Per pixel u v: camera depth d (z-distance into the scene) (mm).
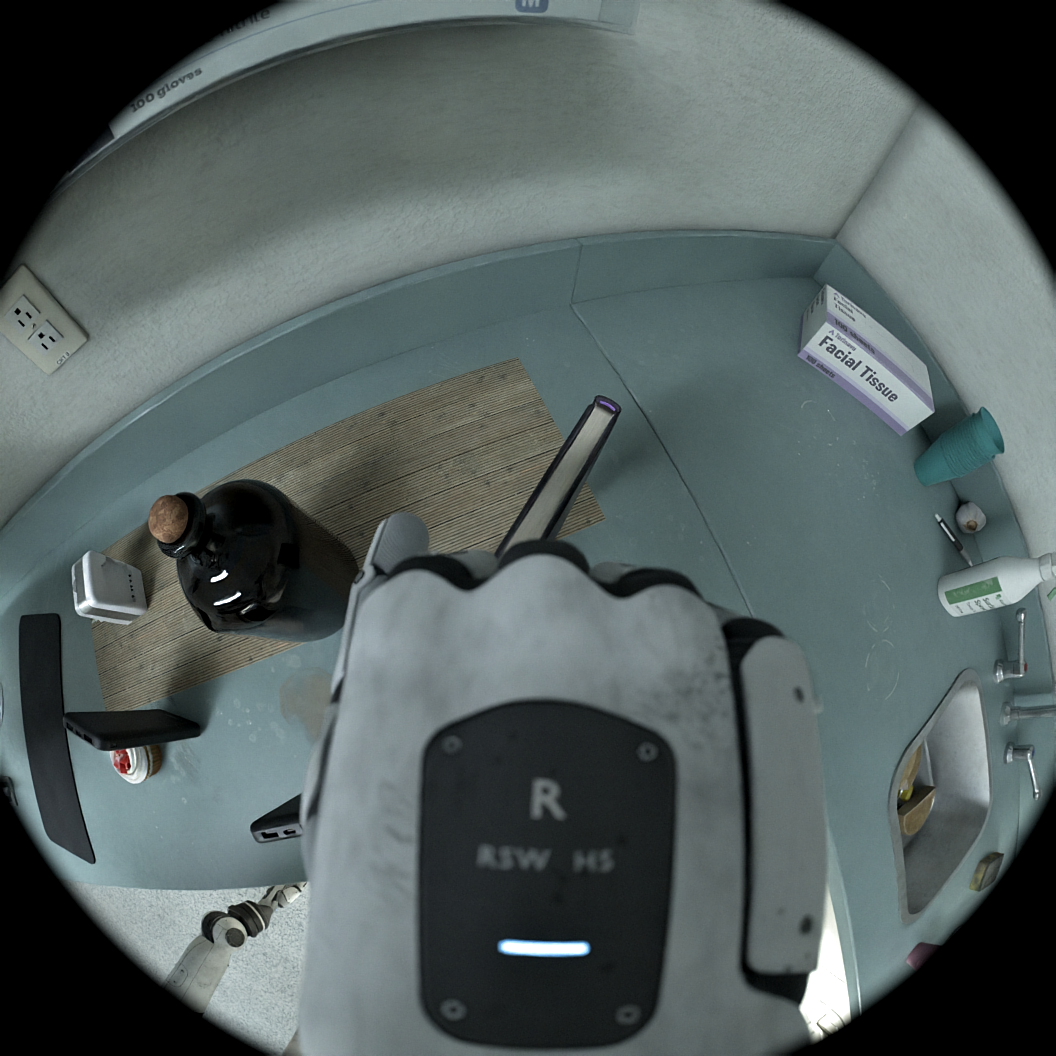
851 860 290
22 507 252
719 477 423
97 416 270
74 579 248
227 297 274
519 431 422
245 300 289
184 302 248
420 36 133
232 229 218
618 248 413
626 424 434
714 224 427
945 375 414
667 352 473
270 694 327
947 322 371
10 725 231
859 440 464
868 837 299
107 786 256
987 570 311
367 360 429
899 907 249
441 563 70
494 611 59
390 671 52
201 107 107
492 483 403
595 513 400
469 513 392
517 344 459
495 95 205
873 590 397
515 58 173
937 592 403
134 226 153
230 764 299
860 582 399
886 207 359
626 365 460
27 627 289
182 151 129
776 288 550
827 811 314
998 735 332
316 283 319
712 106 241
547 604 59
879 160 300
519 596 60
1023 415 290
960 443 354
